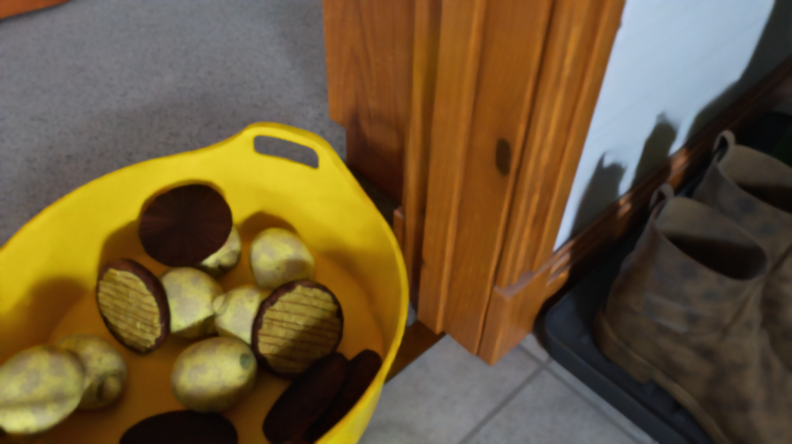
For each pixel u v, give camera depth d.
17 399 0.514
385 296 0.688
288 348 0.645
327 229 0.769
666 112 0.714
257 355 0.630
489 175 0.535
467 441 0.637
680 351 0.592
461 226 0.603
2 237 0.816
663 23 0.565
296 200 0.772
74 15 1.241
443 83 0.505
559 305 0.708
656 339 0.603
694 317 0.560
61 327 0.714
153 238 0.707
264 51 1.156
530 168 0.504
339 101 0.855
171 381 0.615
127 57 1.133
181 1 1.289
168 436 0.575
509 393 0.677
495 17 0.446
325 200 0.746
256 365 0.631
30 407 0.518
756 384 0.557
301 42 1.181
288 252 0.710
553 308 0.702
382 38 0.719
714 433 0.596
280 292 0.637
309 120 1.010
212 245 0.702
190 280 0.678
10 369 0.528
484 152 0.526
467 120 0.513
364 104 0.813
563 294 0.757
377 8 0.700
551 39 0.426
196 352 0.612
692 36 0.638
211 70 1.107
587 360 0.664
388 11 0.688
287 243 0.718
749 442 0.565
